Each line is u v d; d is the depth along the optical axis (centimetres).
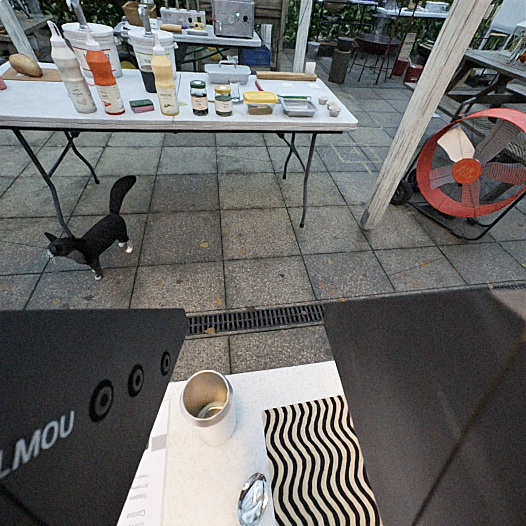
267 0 345.1
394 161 151.9
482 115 160.2
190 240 175.7
